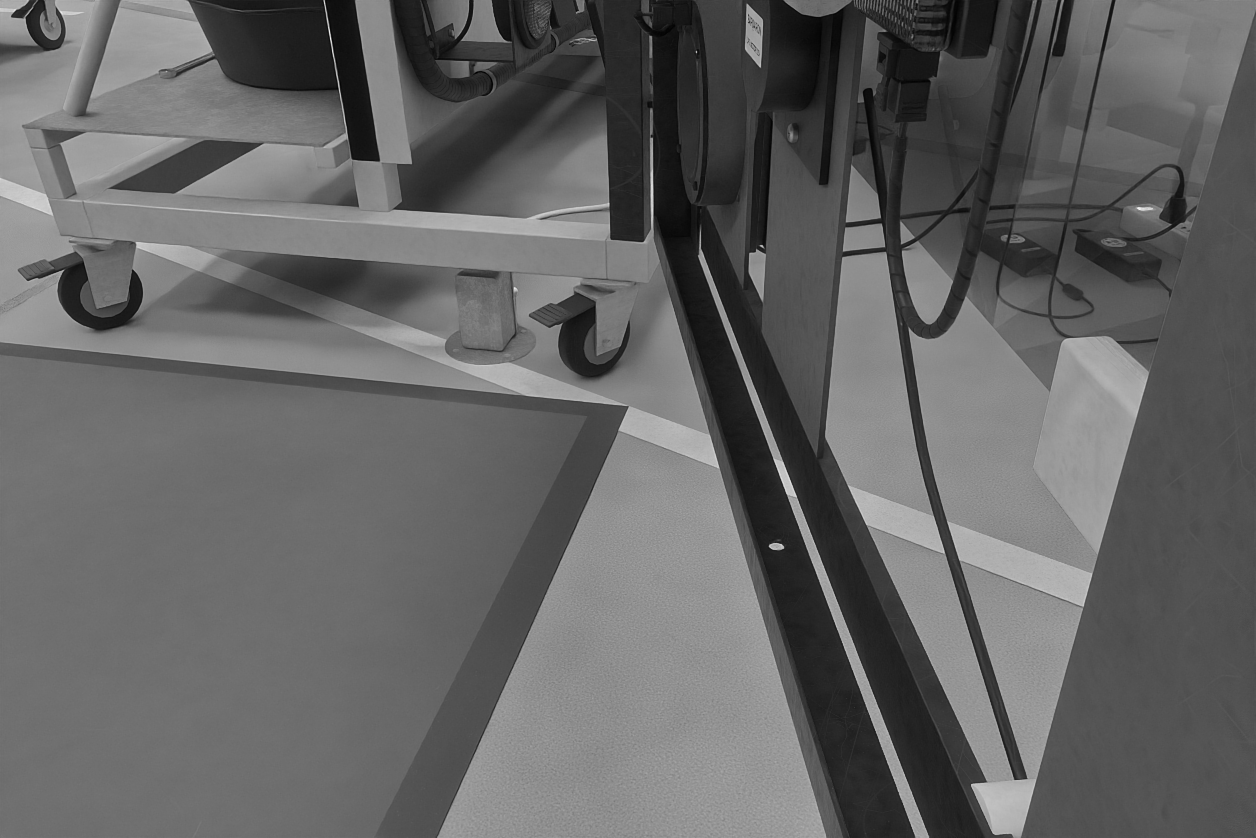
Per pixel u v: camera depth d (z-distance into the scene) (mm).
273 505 1043
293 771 763
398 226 1232
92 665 858
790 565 673
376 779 754
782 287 725
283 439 1150
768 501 733
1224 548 256
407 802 738
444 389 1248
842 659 600
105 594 935
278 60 1373
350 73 1185
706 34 813
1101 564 314
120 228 1323
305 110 1324
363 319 1419
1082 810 337
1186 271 264
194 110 1328
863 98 608
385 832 717
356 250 1262
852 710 568
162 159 1458
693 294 1032
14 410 1214
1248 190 239
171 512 1038
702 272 1079
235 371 1292
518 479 1076
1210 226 253
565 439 1140
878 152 586
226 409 1208
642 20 852
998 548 975
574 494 1056
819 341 632
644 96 1098
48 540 1003
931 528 1003
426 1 1218
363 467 1100
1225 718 260
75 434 1166
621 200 1152
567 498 1050
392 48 1159
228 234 1292
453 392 1240
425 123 1337
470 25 1450
